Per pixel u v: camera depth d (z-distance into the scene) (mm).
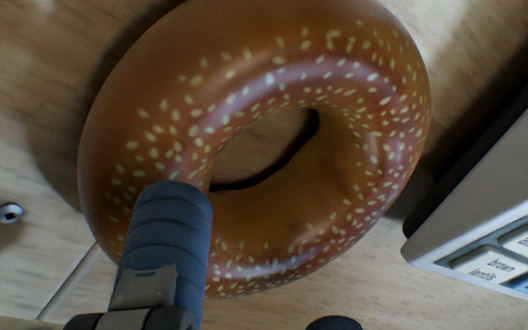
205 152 138
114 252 153
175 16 134
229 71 128
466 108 227
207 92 129
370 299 285
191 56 127
